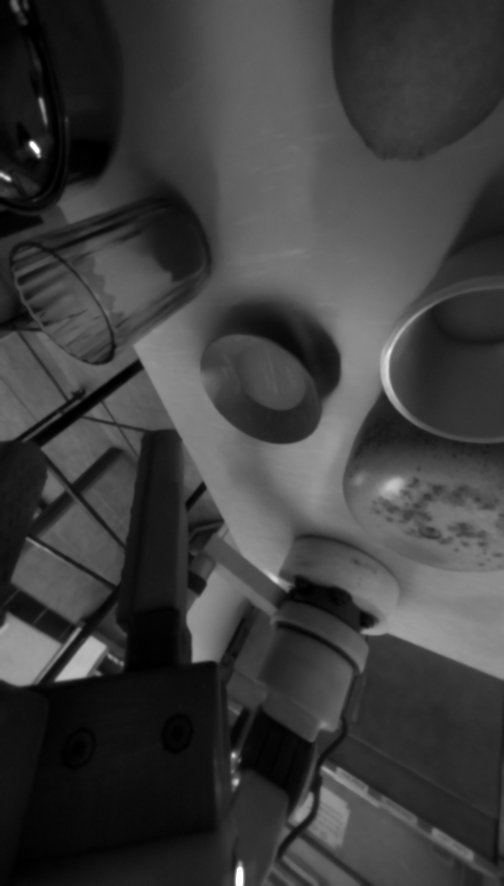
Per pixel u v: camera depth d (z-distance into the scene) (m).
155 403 1.798
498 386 0.164
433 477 0.169
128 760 0.051
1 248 1.516
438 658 1.680
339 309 0.217
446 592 0.380
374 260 0.189
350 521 0.372
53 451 3.151
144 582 0.076
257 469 0.387
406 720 1.543
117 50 0.153
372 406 0.256
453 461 0.164
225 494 0.466
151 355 0.335
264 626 1.981
